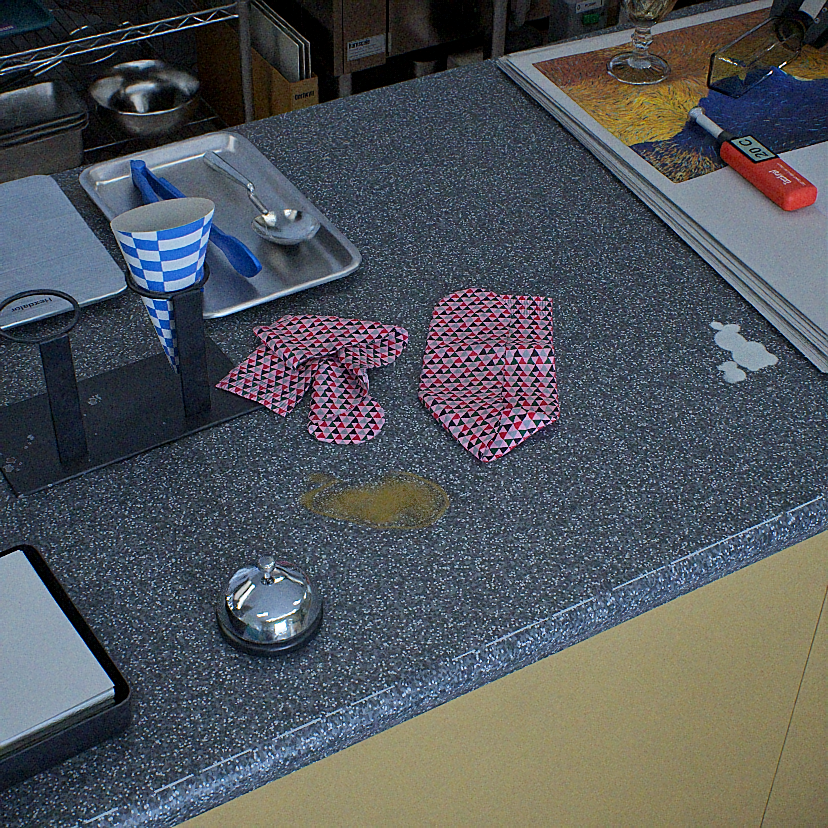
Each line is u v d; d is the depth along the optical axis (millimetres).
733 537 1275
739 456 1351
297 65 3055
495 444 1349
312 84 3085
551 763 1374
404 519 1284
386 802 1268
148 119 3100
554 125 1795
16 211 1603
